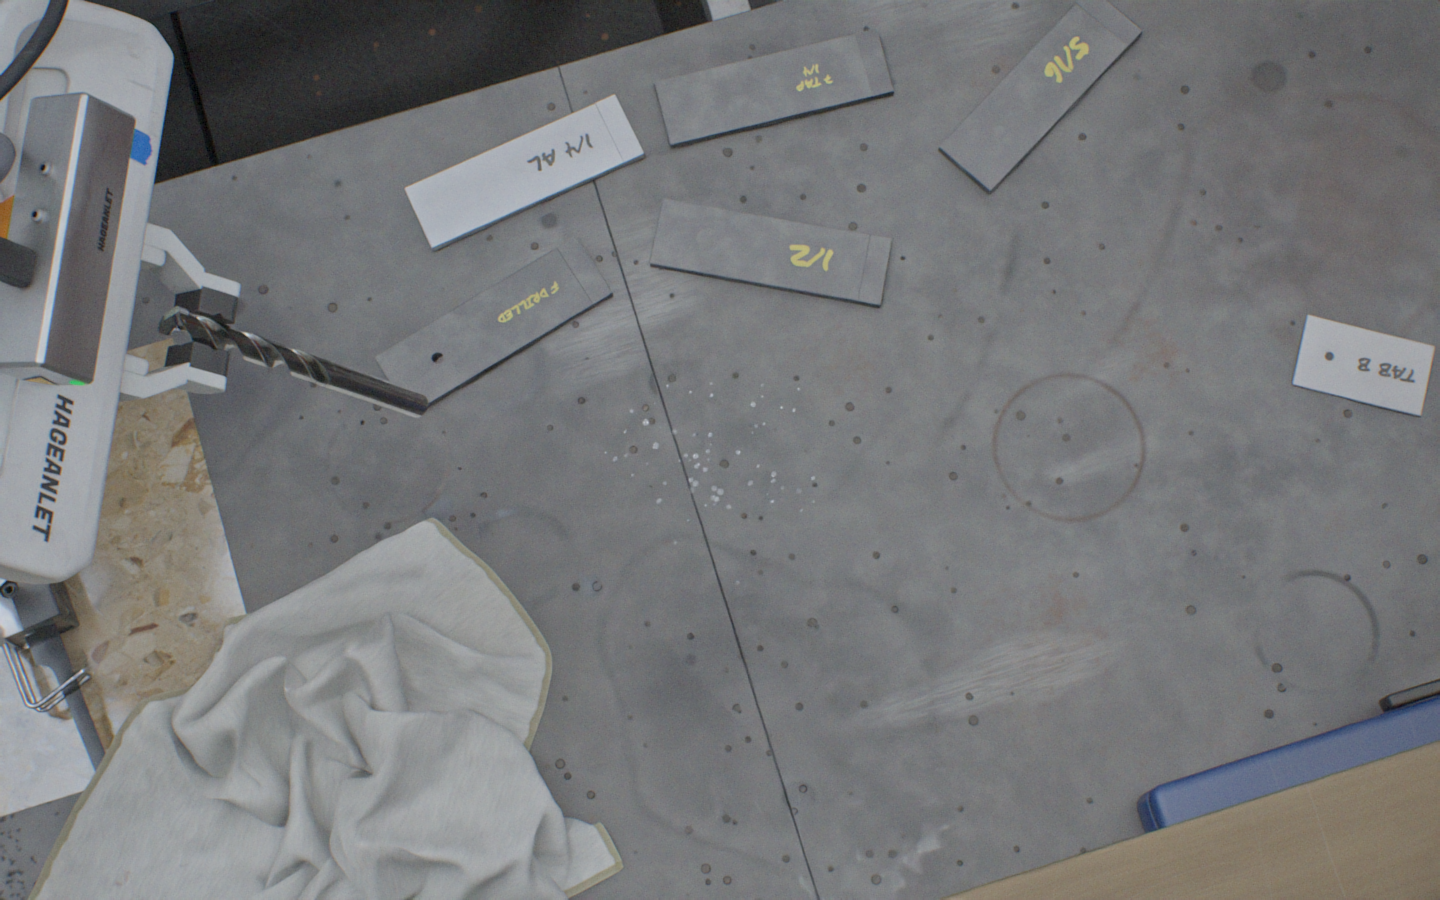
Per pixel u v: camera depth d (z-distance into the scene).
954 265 1.303
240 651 1.221
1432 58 1.329
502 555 1.268
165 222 1.311
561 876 1.224
